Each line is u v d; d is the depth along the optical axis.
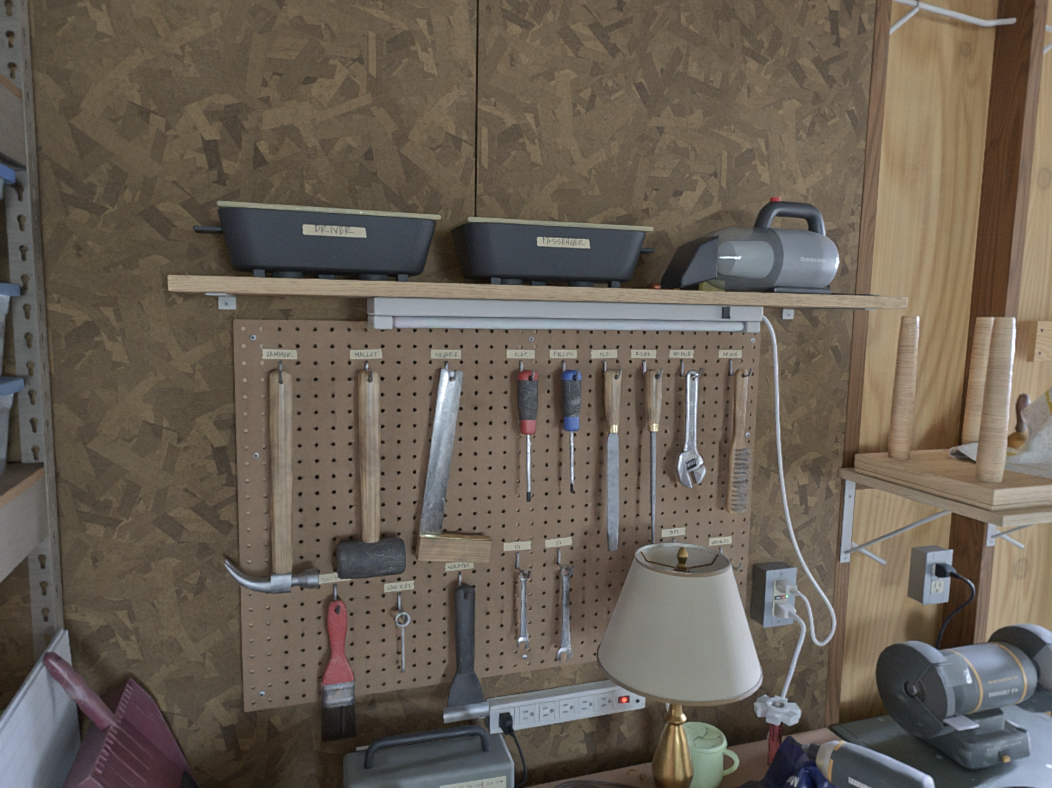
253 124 1.070
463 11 1.146
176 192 1.049
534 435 1.245
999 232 1.590
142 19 1.011
